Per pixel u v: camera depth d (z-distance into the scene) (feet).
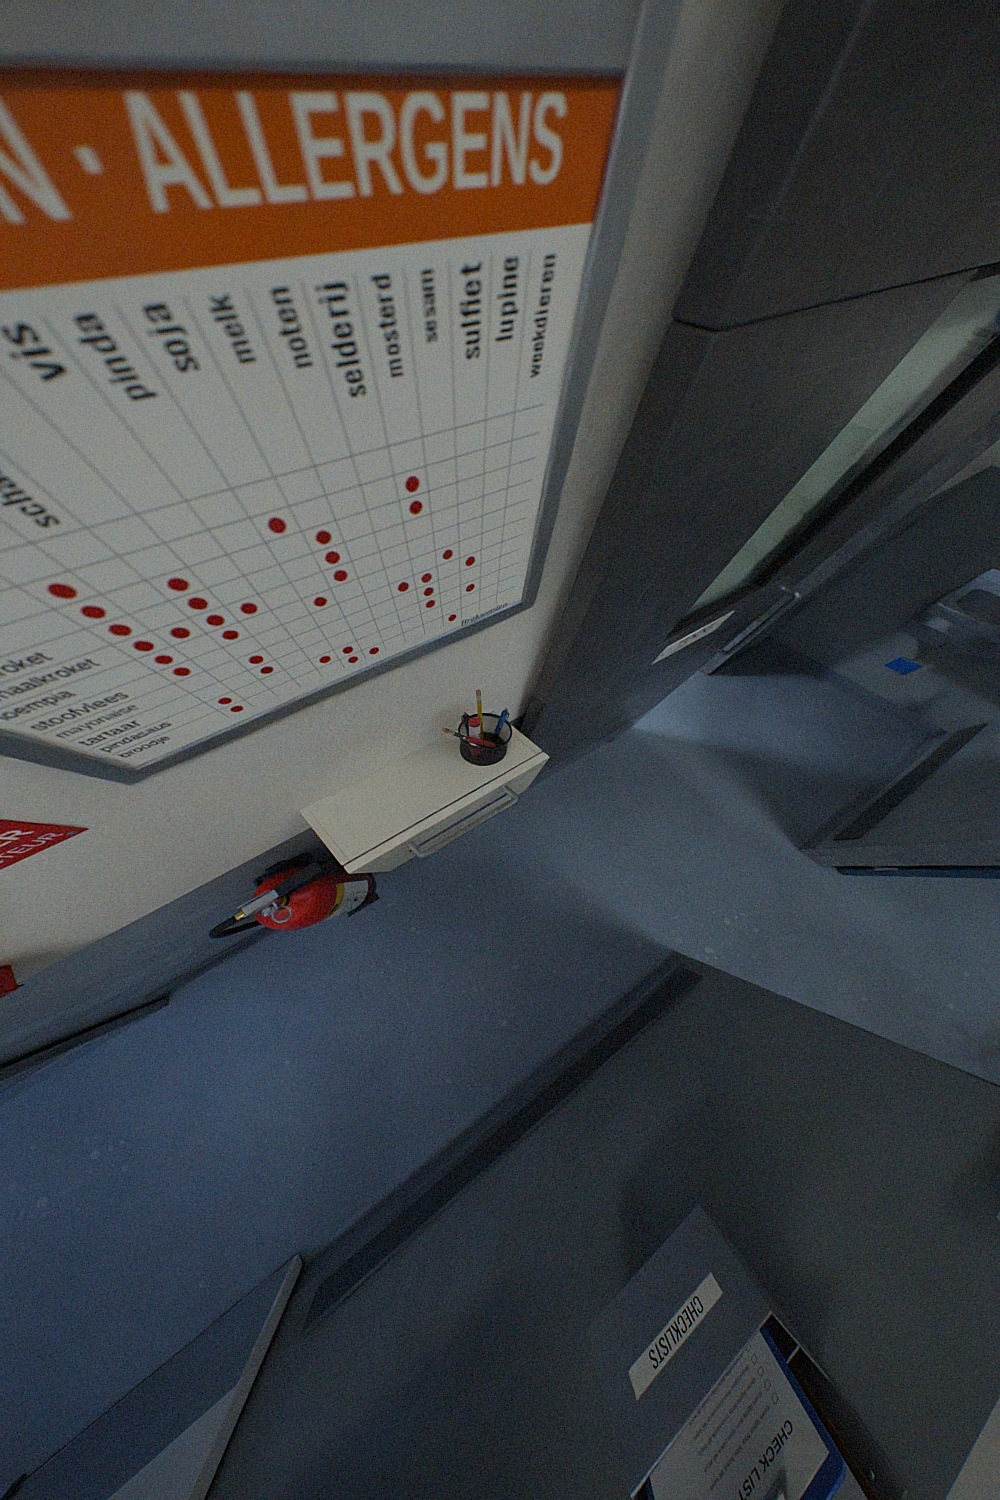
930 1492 1.240
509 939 5.325
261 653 0.885
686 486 1.060
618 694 3.295
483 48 0.372
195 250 0.387
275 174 0.375
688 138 0.544
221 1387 2.950
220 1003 4.936
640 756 6.778
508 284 0.548
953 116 0.580
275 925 2.205
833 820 6.162
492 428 0.721
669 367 0.765
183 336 0.429
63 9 0.270
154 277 0.387
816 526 2.283
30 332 0.376
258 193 0.379
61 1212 4.023
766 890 5.671
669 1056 3.598
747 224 0.581
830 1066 2.657
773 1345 1.526
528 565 1.153
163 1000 4.878
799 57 0.469
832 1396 1.493
